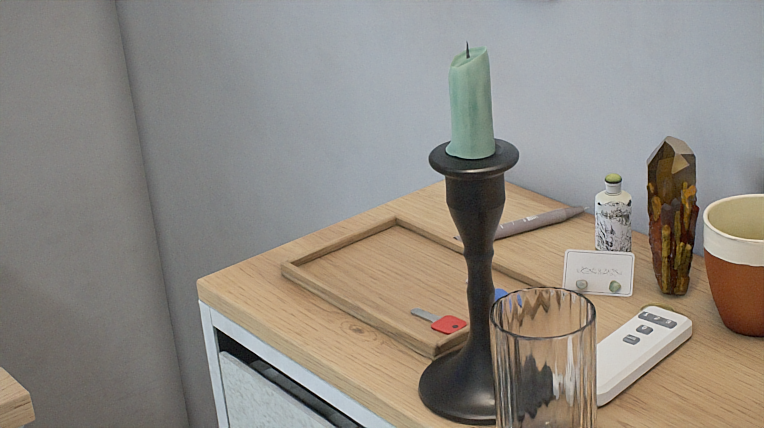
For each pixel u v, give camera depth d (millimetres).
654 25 992
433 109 1257
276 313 996
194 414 2032
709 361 884
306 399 1121
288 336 962
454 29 1189
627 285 978
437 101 1247
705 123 983
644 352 871
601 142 1082
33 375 1853
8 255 1771
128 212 1875
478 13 1154
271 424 1035
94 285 1874
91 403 1932
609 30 1032
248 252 1687
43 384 1868
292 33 1419
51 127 1755
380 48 1294
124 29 1766
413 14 1232
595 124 1081
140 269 1918
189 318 1920
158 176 1838
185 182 1772
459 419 837
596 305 968
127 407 1978
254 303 1014
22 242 1778
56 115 1755
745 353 889
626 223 1000
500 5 1127
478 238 812
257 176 1597
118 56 1789
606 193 999
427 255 1057
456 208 802
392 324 940
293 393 1109
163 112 1754
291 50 1433
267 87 1503
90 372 1915
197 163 1721
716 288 900
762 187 959
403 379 894
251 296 1026
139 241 1902
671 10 973
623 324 939
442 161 790
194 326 1915
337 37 1350
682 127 1003
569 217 1106
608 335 926
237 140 1607
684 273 953
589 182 1111
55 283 1831
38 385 1863
